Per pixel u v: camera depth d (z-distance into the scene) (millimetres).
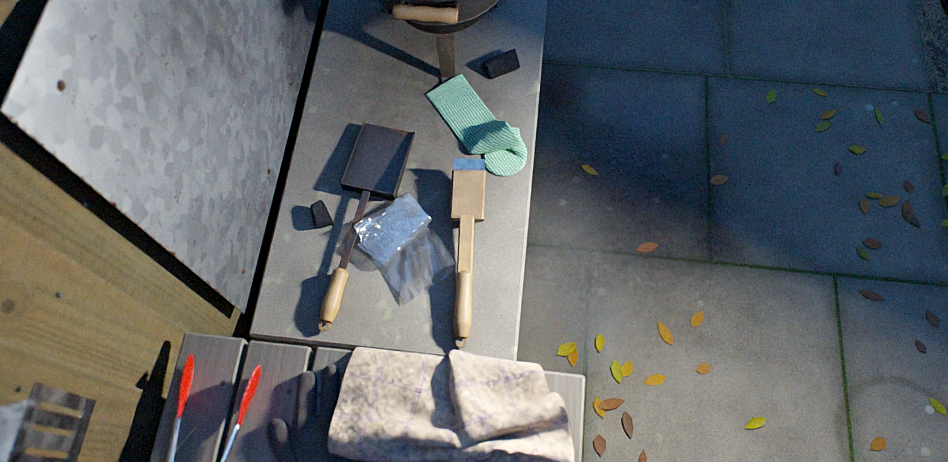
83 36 648
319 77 1339
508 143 1219
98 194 734
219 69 945
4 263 609
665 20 1976
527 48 1347
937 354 1580
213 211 970
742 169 1782
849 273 1664
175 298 945
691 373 1584
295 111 1375
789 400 1552
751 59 1913
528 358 1612
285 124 1235
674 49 1936
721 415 1545
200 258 943
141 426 881
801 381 1568
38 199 650
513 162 1245
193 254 921
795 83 1879
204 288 1021
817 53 1913
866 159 1780
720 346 1606
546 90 1899
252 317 1158
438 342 1126
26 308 649
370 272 1178
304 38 1294
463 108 1294
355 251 1194
